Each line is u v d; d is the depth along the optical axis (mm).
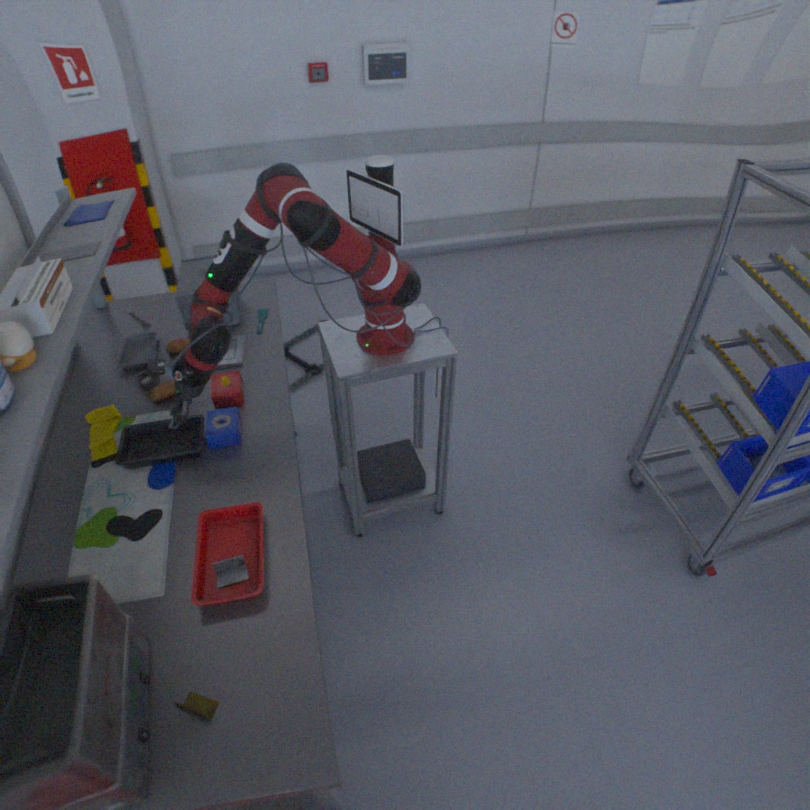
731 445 1923
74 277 1393
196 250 3904
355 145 3673
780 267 1796
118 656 924
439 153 3863
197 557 1234
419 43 3327
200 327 1314
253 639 1130
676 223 4740
